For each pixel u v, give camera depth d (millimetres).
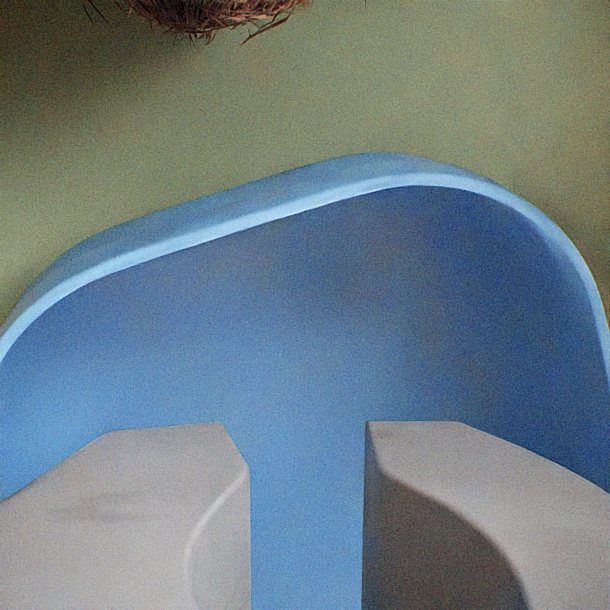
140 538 132
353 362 253
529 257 230
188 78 236
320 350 252
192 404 251
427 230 244
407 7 238
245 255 242
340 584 265
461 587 140
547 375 244
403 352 254
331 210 240
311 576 264
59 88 233
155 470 154
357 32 238
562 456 250
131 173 240
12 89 232
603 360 216
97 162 238
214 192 244
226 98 238
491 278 244
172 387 249
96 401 246
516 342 247
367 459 176
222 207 206
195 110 238
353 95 242
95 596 121
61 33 230
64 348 240
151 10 186
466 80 244
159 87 236
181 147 240
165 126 238
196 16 185
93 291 237
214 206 212
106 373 245
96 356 243
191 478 150
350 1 236
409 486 148
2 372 225
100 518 137
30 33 229
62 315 236
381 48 240
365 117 243
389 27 239
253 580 264
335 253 245
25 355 233
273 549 263
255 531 262
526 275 235
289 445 257
